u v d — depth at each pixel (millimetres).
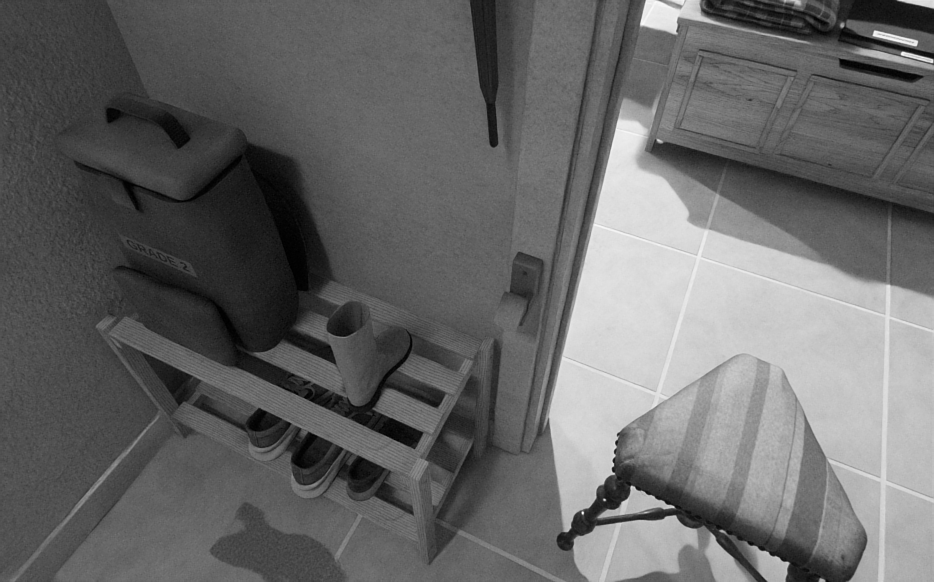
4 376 940
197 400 1309
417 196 891
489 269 936
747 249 1720
